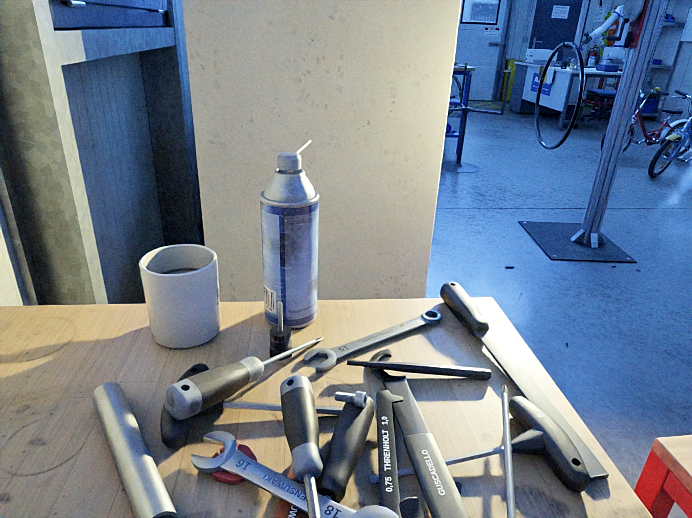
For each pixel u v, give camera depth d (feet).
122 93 5.454
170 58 6.316
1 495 1.195
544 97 23.011
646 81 24.066
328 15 3.464
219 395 1.403
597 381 5.989
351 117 3.786
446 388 1.616
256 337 1.836
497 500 1.237
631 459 4.900
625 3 8.327
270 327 1.900
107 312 1.951
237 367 1.490
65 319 1.894
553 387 1.642
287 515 1.148
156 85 6.437
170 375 1.621
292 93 3.665
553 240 9.964
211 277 1.715
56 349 1.723
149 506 1.101
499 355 1.730
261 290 4.357
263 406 1.464
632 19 8.104
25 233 3.445
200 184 3.890
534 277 8.485
